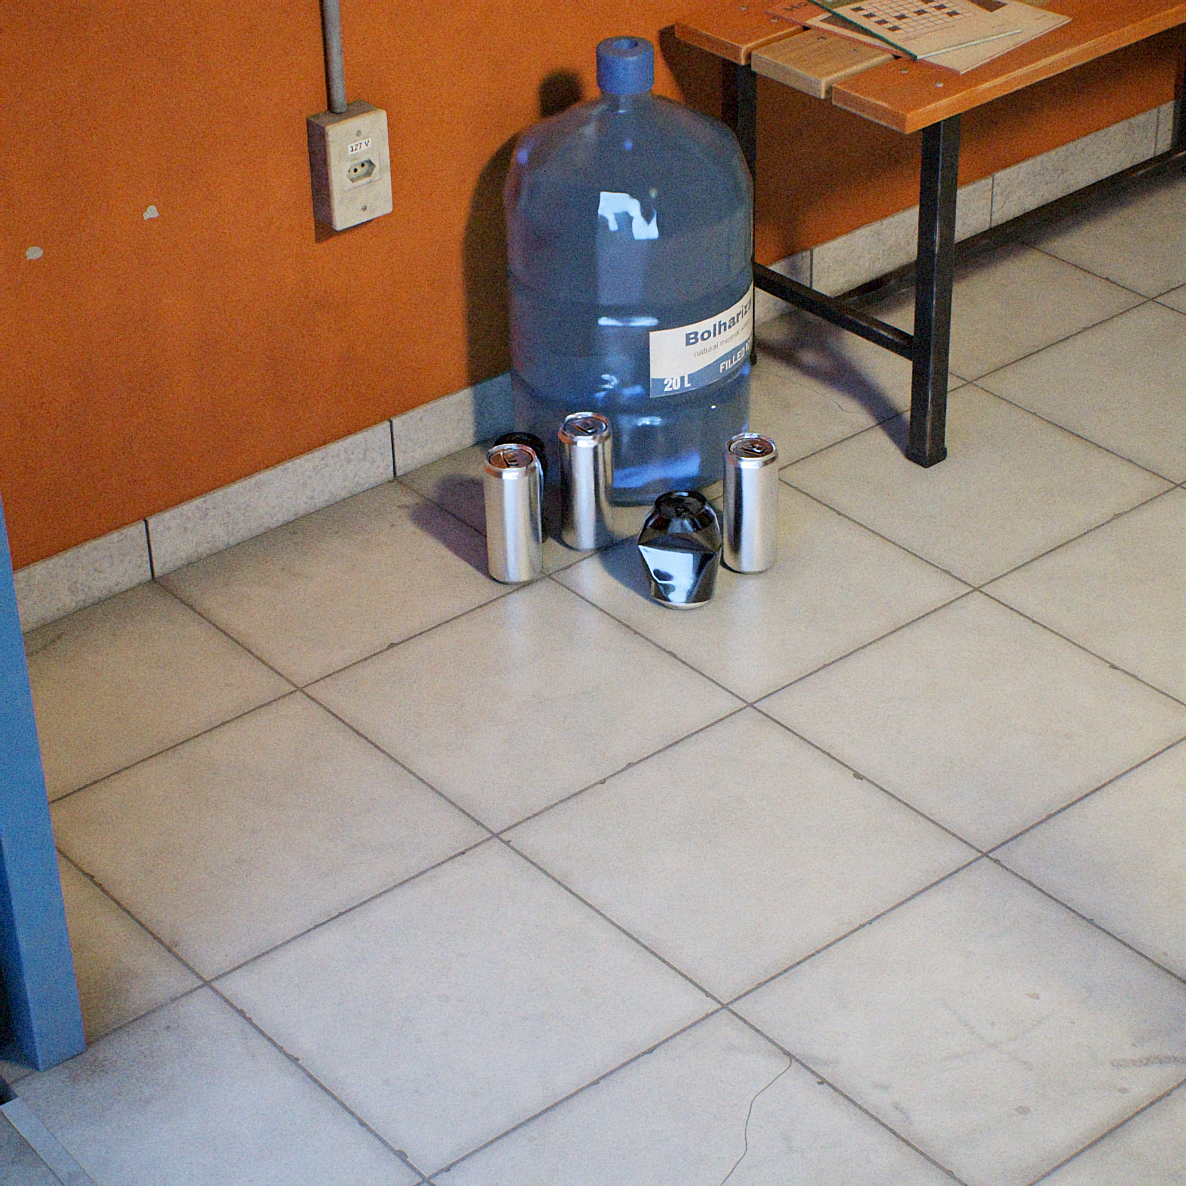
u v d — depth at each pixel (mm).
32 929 2354
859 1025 2456
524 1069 2419
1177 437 3287
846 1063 2417
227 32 2863
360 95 3003
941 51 3079
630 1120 2365
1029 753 2781
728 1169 2315
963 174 3687
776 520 3041
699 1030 2456
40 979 2383
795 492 3204
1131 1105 2366
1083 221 3768
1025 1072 2402
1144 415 3332
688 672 2910
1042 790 2730
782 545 3111
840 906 2592
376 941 2565
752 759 2783
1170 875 2618
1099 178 3863
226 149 2920
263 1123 2372
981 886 2611
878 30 3125
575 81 3190
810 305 3298
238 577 3081
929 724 2825
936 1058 2419
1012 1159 2317
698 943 2553
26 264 2821
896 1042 2437
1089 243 3713
